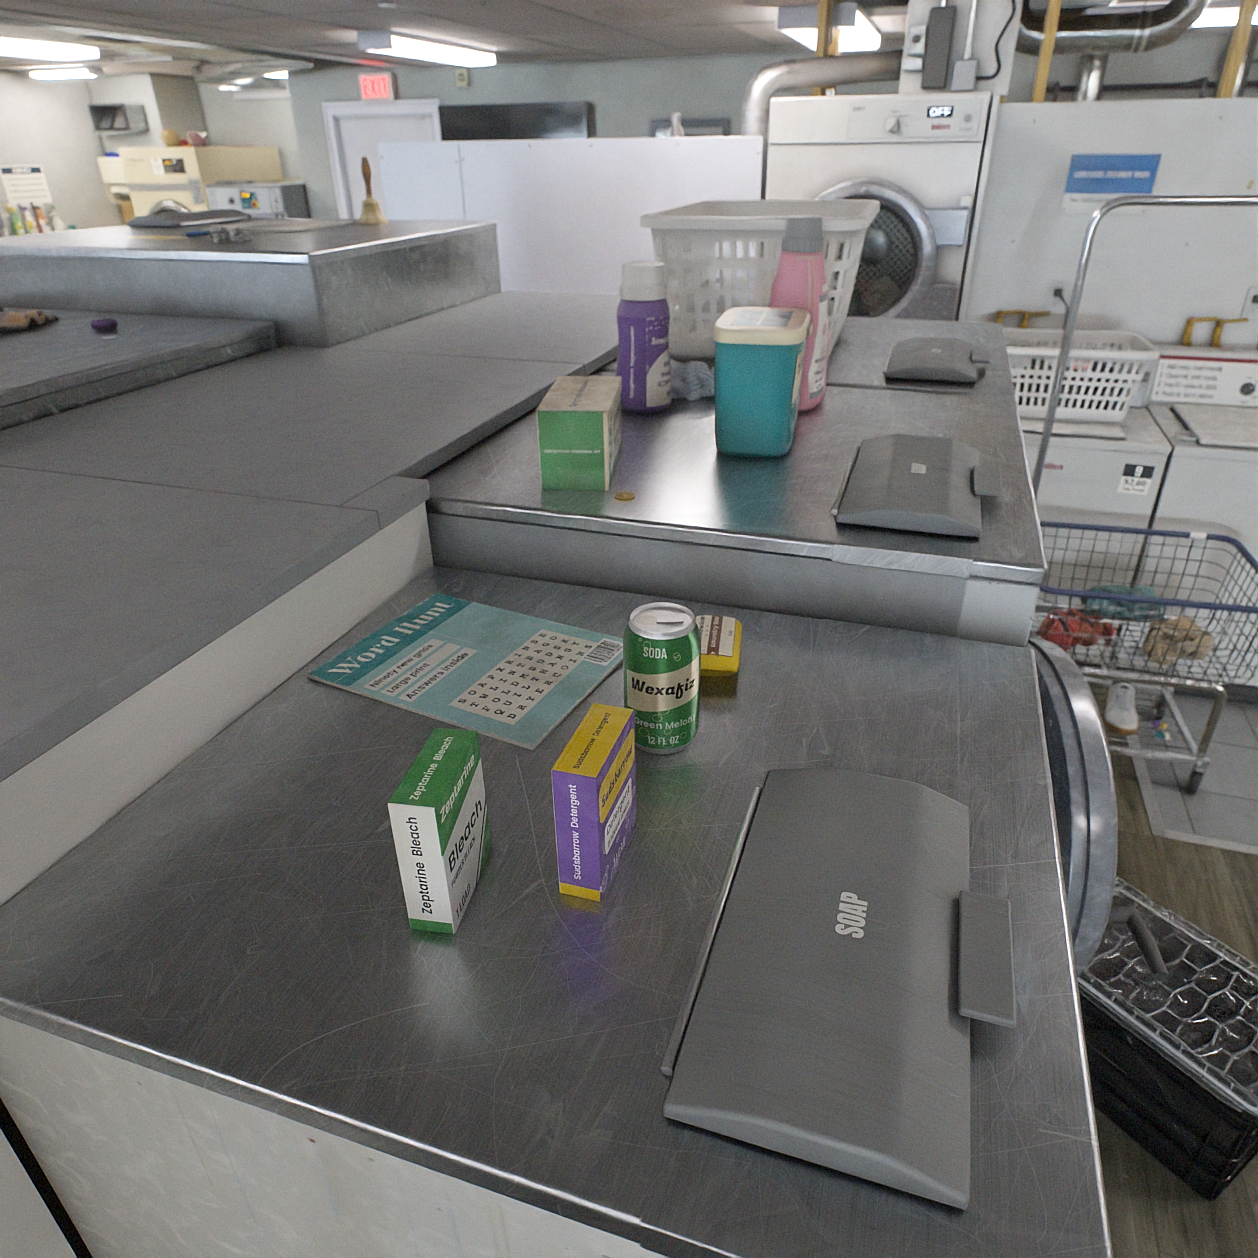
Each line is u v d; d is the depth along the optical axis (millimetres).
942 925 573
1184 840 2562
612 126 6563
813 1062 480
